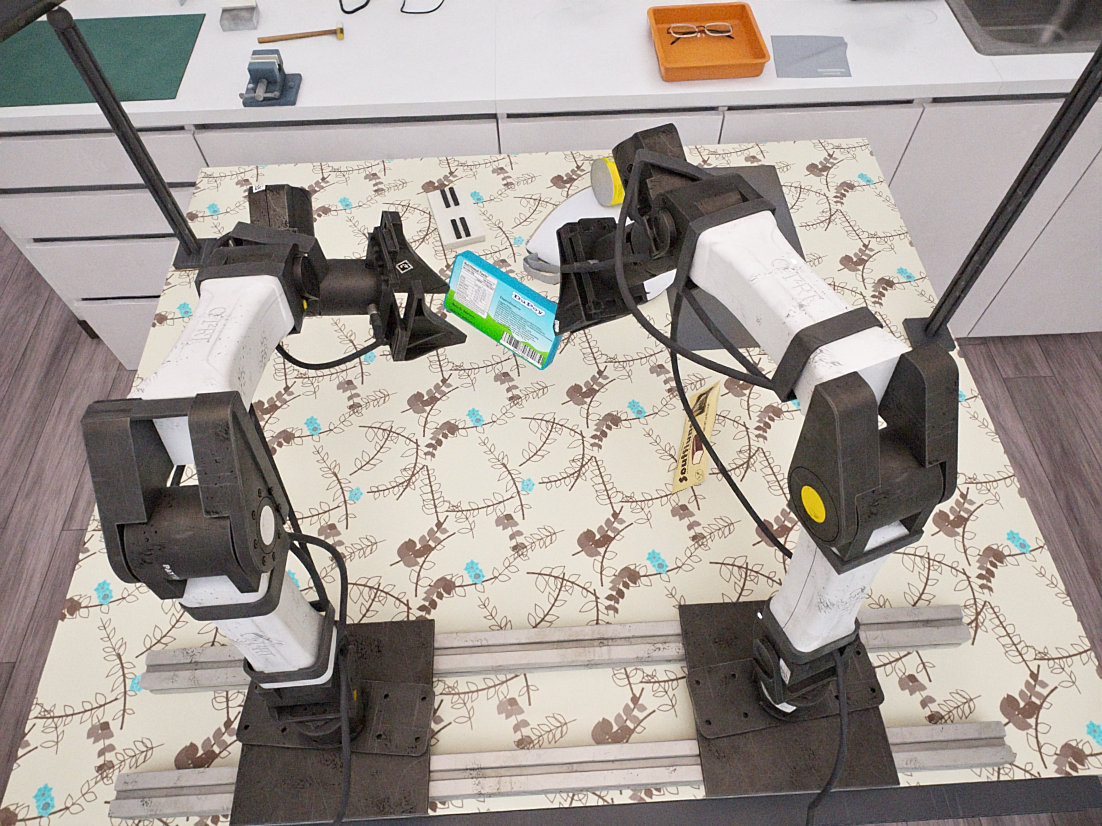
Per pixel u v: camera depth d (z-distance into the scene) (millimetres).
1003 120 1511
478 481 992
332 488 989
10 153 1484
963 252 1827
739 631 832
